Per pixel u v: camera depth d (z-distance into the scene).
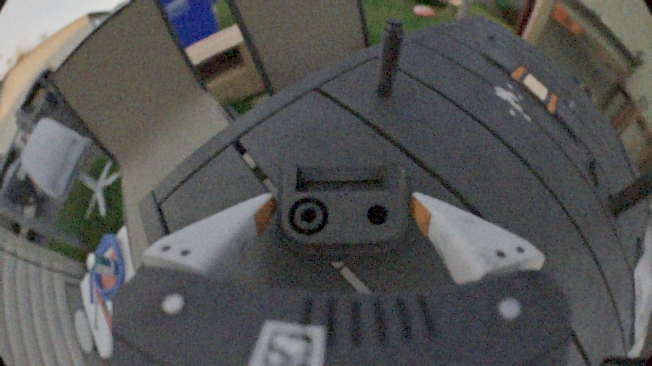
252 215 0.106
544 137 0.168
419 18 1.805
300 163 0.169
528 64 0.259
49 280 0.367
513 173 0.150
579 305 0.073
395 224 0.112
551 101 0.199
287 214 0.119
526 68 0.250
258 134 0.187
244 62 1.037
